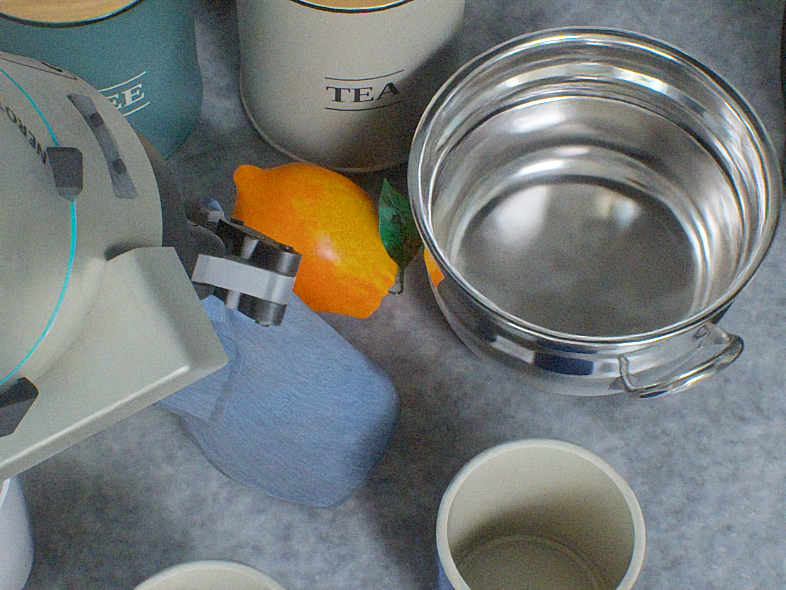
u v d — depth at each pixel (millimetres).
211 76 1082
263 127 1055
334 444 927
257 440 916
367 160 1045
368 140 1030
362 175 1056
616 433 992
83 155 561
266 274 704
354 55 968
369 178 1055
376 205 1048
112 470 979
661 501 976
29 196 517
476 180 1031
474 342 966
